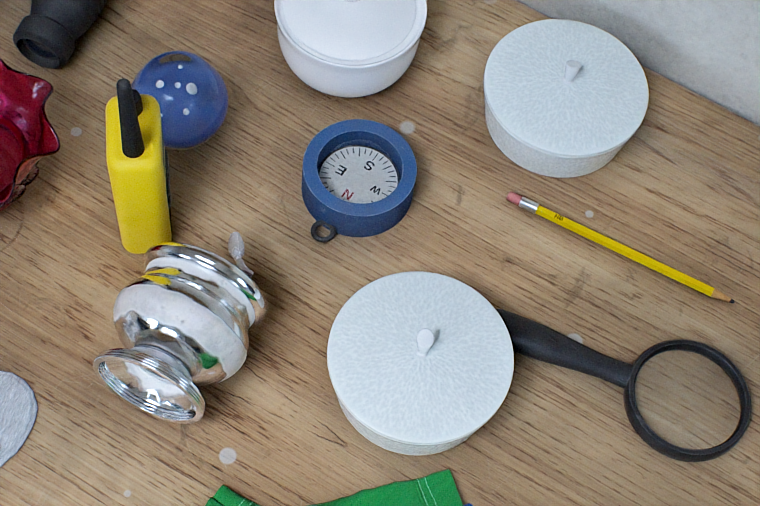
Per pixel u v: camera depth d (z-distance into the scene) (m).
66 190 0.942
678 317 0.931
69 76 0.988
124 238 0.902
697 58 1.002
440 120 0.995
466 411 0.837
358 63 0.945
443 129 0.991
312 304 0.914
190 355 0.816
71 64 0.993
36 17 0.958
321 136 0.944
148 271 0.842
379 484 0.857
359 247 0.938
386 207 0.921
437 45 1.028
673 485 0.872
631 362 0.912
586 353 0.896
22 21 0.964
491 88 0.959
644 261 0.944
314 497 0.849
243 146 0.971
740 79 0.994
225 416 0.870
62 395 0.869
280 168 0.964
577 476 0.870
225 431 0.866
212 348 0.816
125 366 0.841
